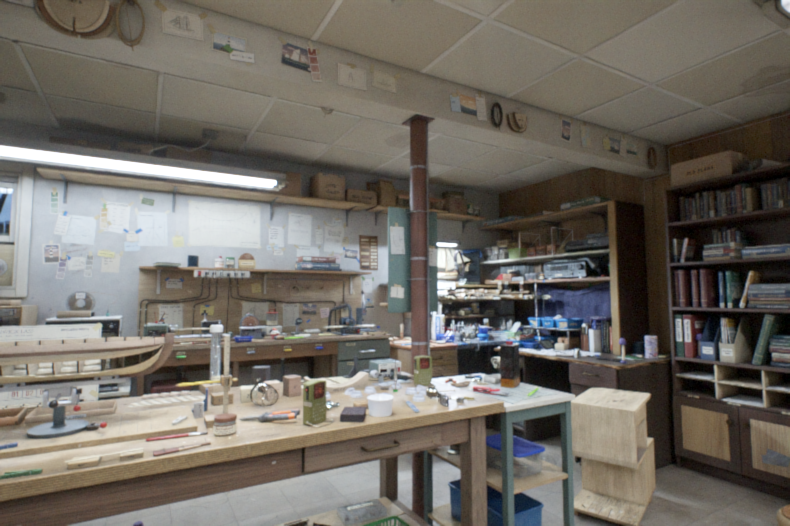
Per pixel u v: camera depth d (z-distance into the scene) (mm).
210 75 1929
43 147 2627
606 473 2509
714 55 2201
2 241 2967
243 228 3708
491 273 5045
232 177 3149
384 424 1405
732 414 2777
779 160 2882
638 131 3219
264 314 3721
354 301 4142
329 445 1346
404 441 1476
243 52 1890
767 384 2680
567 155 3044
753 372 2948
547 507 2490
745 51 2167
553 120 2860
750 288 2748
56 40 1663
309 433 1284
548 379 3742
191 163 3027
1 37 2051
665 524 2302
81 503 1048
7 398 1530
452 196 4579
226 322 3569
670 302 3144
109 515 1074
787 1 1668
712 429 2869
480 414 1600
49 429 1220
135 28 1695
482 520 1618
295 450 1308
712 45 2113
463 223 4872
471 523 1600
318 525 1869
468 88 2516
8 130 2984
